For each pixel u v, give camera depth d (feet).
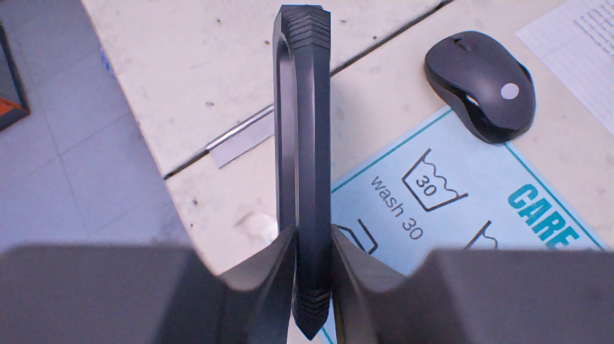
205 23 1.047
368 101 0.901
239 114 0.944
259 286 0.209
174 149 0.943
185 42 1.038
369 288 0.197
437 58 0.823
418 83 0.895
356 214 0.821
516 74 0.740
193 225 0.875
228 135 0.912
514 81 0.733
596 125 0.804
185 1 1.082
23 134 4.617
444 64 0.804
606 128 0.798
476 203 0.790
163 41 1.051
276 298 0.269
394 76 0.910
